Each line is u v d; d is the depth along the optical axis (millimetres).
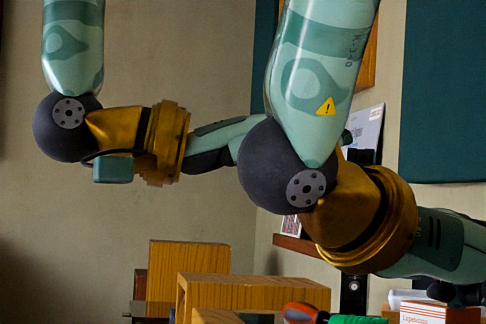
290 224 3096
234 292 1830
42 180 4070
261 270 3935
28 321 4051
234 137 827
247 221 4151
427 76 1771
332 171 609
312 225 626
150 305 3346
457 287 746
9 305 4045
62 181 4078
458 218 693
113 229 4094
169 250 3357
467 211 1710
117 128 823
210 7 4157
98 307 4081
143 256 4104
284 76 579
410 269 670
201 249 3368
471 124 1541
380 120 2262
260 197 608
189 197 4129
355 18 561
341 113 590
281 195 600
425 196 1940
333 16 558
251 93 4062
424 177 1756
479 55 1525
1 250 4047
